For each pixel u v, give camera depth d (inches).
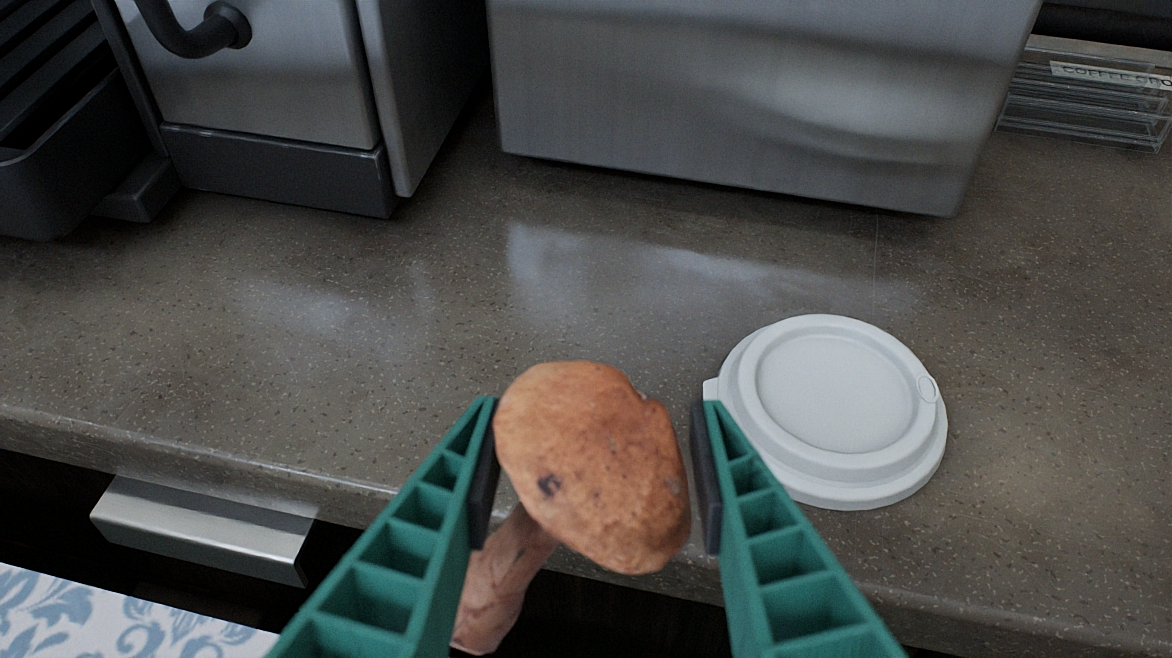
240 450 13.73
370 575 4.08
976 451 13.78
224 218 17.46
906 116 14.89
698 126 15.98
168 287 16.14
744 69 14.94
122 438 13.95
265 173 16.51
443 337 15.35
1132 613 11.96
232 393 14.49
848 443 13.33
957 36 13.68
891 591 12.21
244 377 14.72
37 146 14.14
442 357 15.04
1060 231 17.33
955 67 14.06
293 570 14.76
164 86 15.58
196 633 12.59
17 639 12.49
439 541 4.31
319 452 13.71
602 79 15.71
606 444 5.20
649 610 15.85
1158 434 14.01
